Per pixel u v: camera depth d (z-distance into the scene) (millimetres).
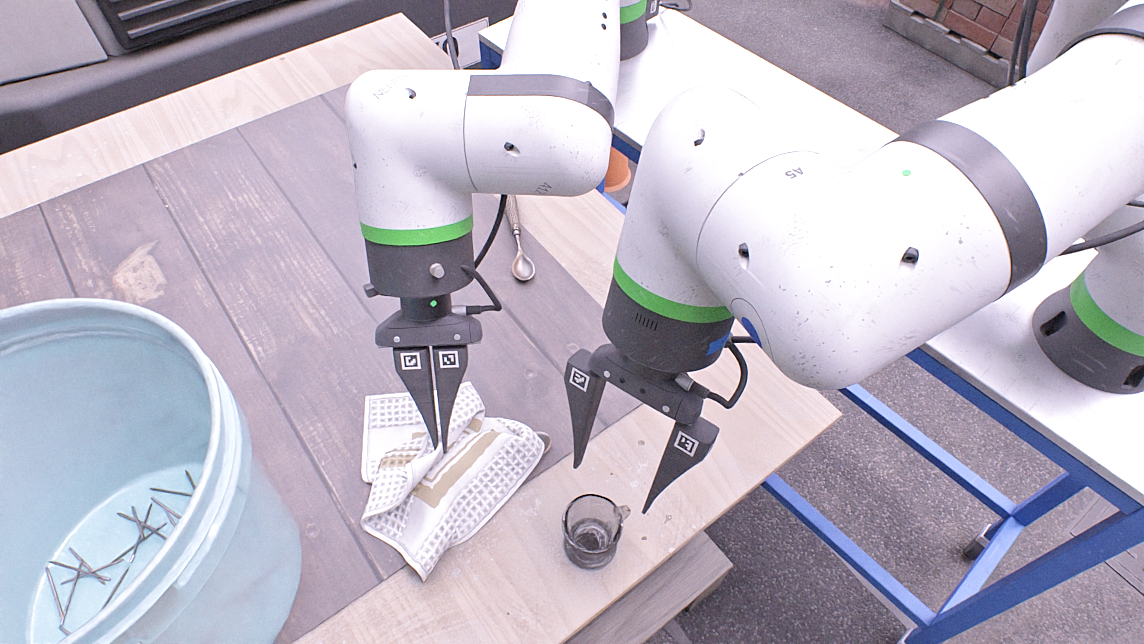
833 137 1113
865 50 2656
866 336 340
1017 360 861
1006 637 1403
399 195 588
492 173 571
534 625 699
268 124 1156
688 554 1358
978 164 339
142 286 945
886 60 2619
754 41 2676
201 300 933
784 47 2656
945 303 344
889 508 1561
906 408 1716
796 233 352
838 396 1734
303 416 832
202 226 1014
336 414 834
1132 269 744
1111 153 342
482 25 1731
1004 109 356
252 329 906
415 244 607
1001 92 374
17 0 1172
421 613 703
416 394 713
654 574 1334
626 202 2108
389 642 686
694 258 423
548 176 564
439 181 589
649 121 1128
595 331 914
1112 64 353
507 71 569
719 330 508
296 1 1447
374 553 736
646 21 1280
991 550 1301
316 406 840
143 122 1158
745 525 1532
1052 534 1532
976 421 1697
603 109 568
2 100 1240
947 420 1697
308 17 1451
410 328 676
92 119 1321
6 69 1240
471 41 1743
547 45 560
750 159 395
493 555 740
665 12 1327
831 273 337
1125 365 806
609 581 726
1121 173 347
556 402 849
